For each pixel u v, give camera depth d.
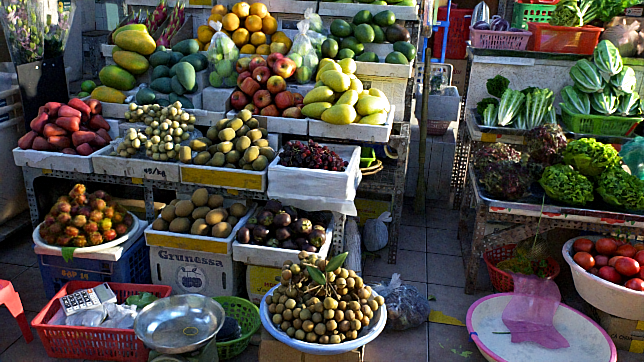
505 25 2.870
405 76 2.555
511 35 2.798
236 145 2.166
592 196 2.161
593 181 2.324
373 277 2.455
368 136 2.257
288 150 2.119
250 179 2.097
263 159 2.104
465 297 2.329
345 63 2.467
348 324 1.606
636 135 2.522
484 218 2.215
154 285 2.037
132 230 2.082
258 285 2.137
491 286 2.424
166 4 2.944
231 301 2.063
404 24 2.811
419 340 2.037
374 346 1.992
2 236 2.478
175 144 2.328
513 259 2.634
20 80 2.414
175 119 2.292
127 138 2.179
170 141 2.179
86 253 1.976
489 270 2.564
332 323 1.585
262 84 2.385
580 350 2.016
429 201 3.334
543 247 2.336
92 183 3.378
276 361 1.709
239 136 2.232
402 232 2.907
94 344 1.823
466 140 3.061
